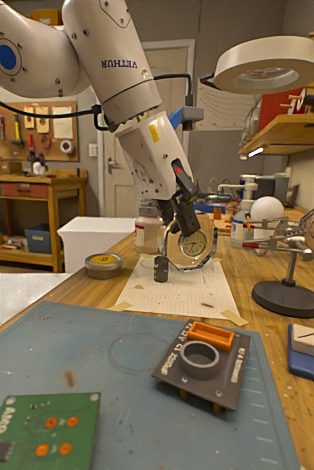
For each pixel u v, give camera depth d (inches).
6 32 9.64
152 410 6.71
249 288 14.40
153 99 12.06
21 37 9.72
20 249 96.12
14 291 23.56
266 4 77.34
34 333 9.66
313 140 34.24
